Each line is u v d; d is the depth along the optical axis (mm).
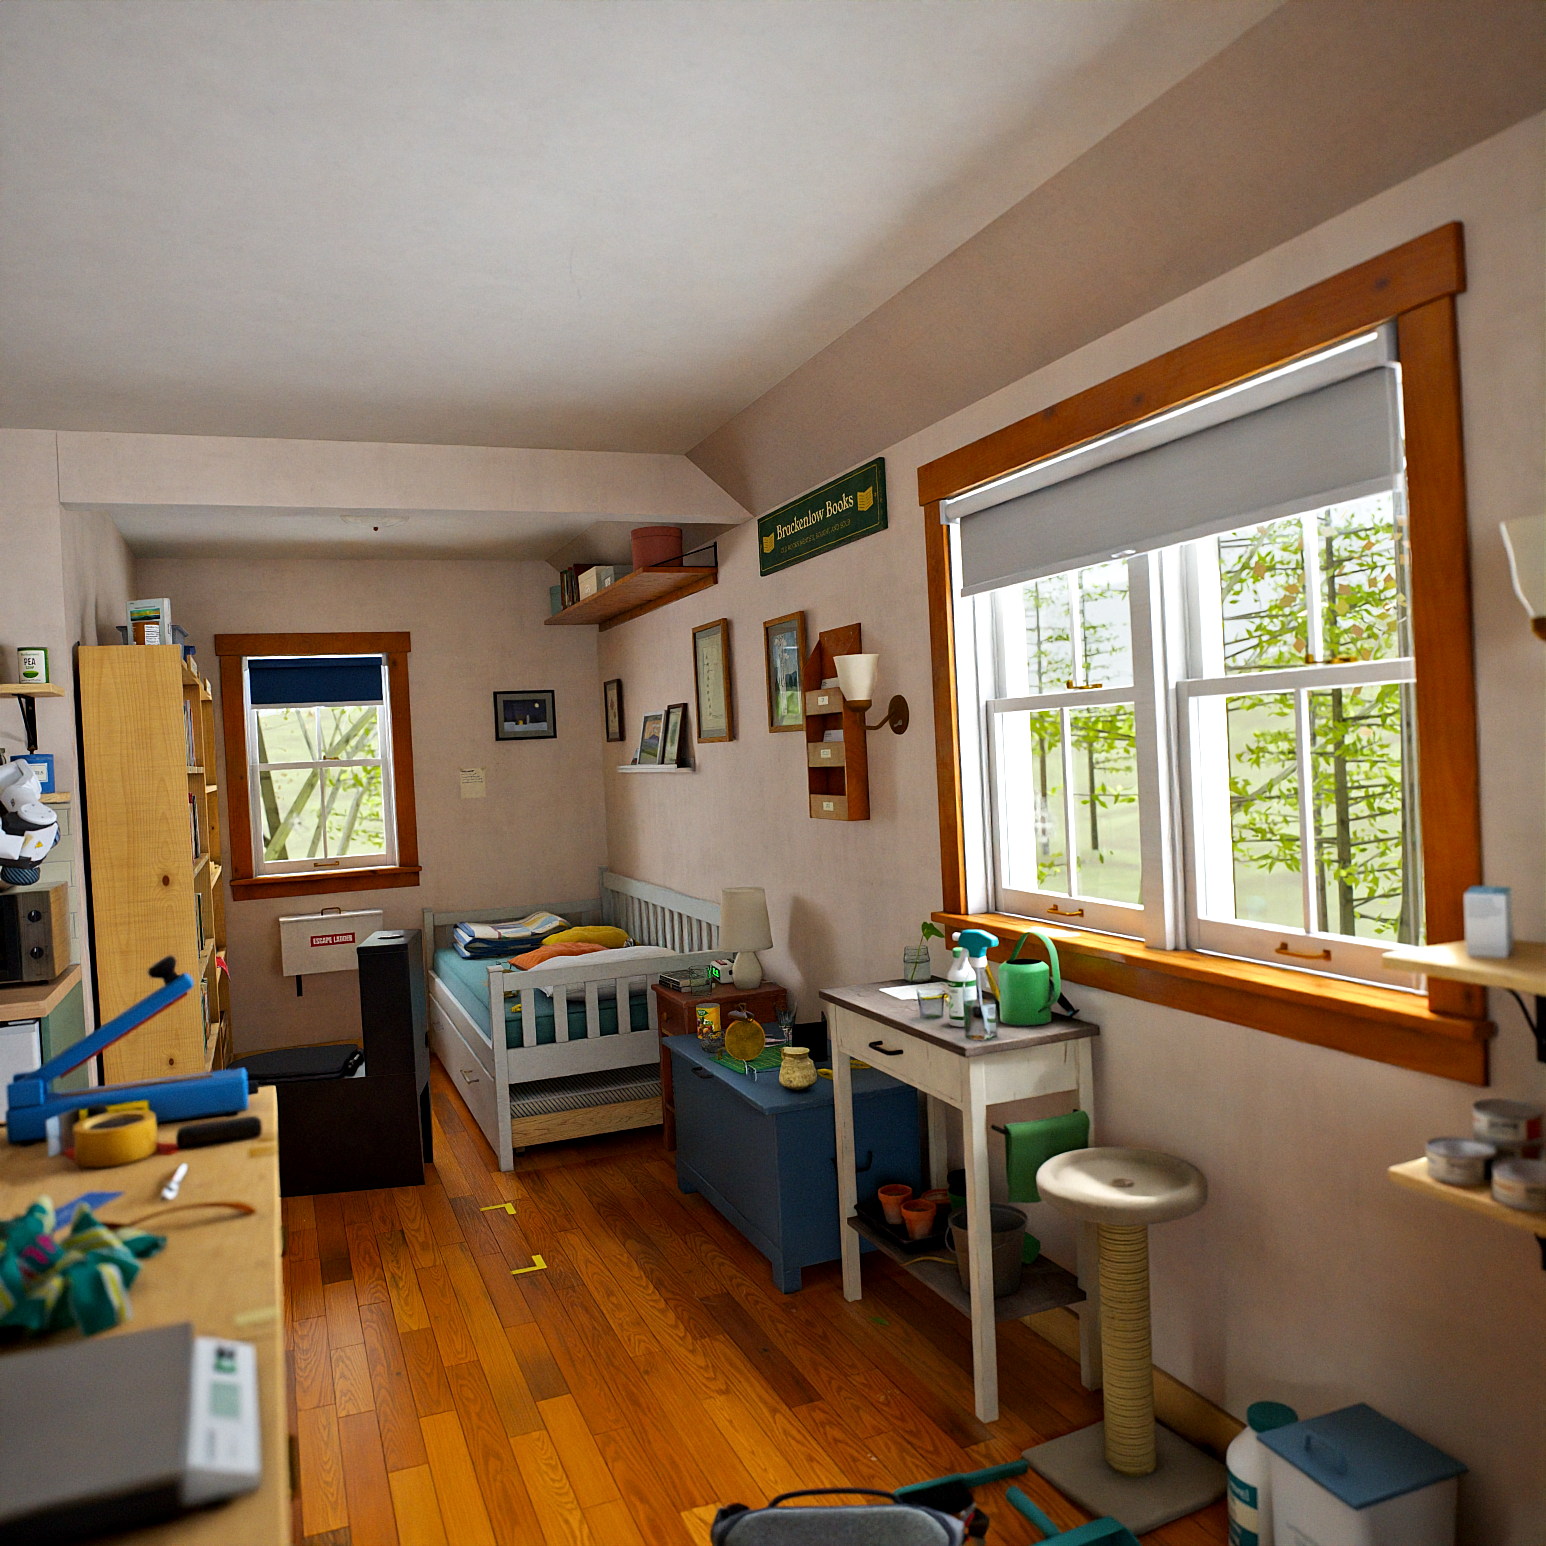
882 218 2391
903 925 3469
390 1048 4080
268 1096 1992
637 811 5920
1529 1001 1726
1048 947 2602
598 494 4126
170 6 1596
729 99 1918
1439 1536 1771
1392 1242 1965
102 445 3562
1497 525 1734
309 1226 3821
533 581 6347
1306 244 2021
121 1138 1660
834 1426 2554
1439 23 1615
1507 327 1701
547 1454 2498
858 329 3009
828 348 3158
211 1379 1003
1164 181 2102
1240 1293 2293
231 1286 1255
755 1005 4181
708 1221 3719
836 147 2093
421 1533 2251
